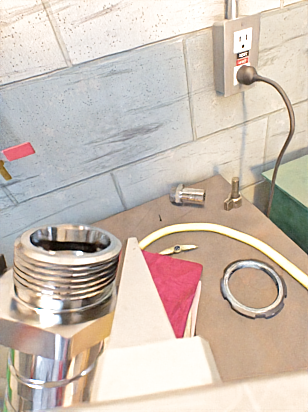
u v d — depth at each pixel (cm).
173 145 53.0
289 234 58.7
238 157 61.9
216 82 47.0
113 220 56.5
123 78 41.8
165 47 41.3
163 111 47.7
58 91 39.5
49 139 43.2
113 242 8.9
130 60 40.5
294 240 57.7
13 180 45.2
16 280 7.4
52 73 37.8
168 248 46.1
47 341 6.7
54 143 43.9
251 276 39.7
